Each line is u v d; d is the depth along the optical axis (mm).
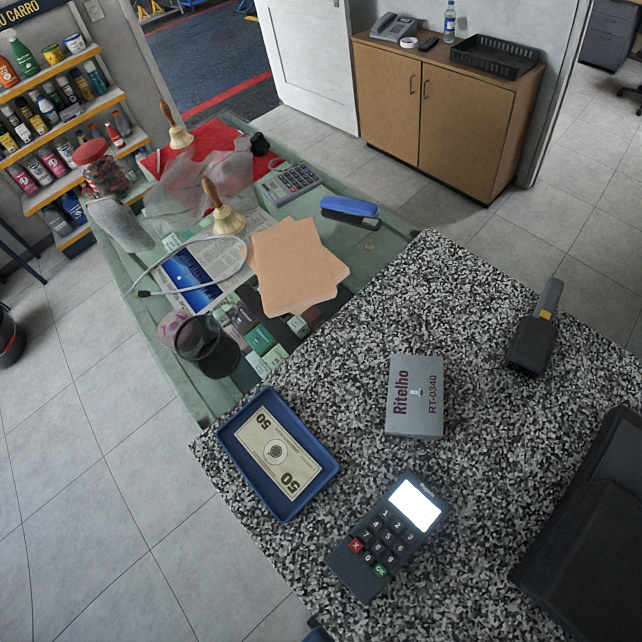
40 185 1841
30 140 1594
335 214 819
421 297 665
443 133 1864
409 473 442
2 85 1501
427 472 465
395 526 395
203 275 739
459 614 336
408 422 478
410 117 1973
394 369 533
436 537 405
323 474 472
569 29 1382
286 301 678
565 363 550
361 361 591
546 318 569
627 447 408
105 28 1781
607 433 432
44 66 1577
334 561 373
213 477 475
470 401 529
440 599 351
